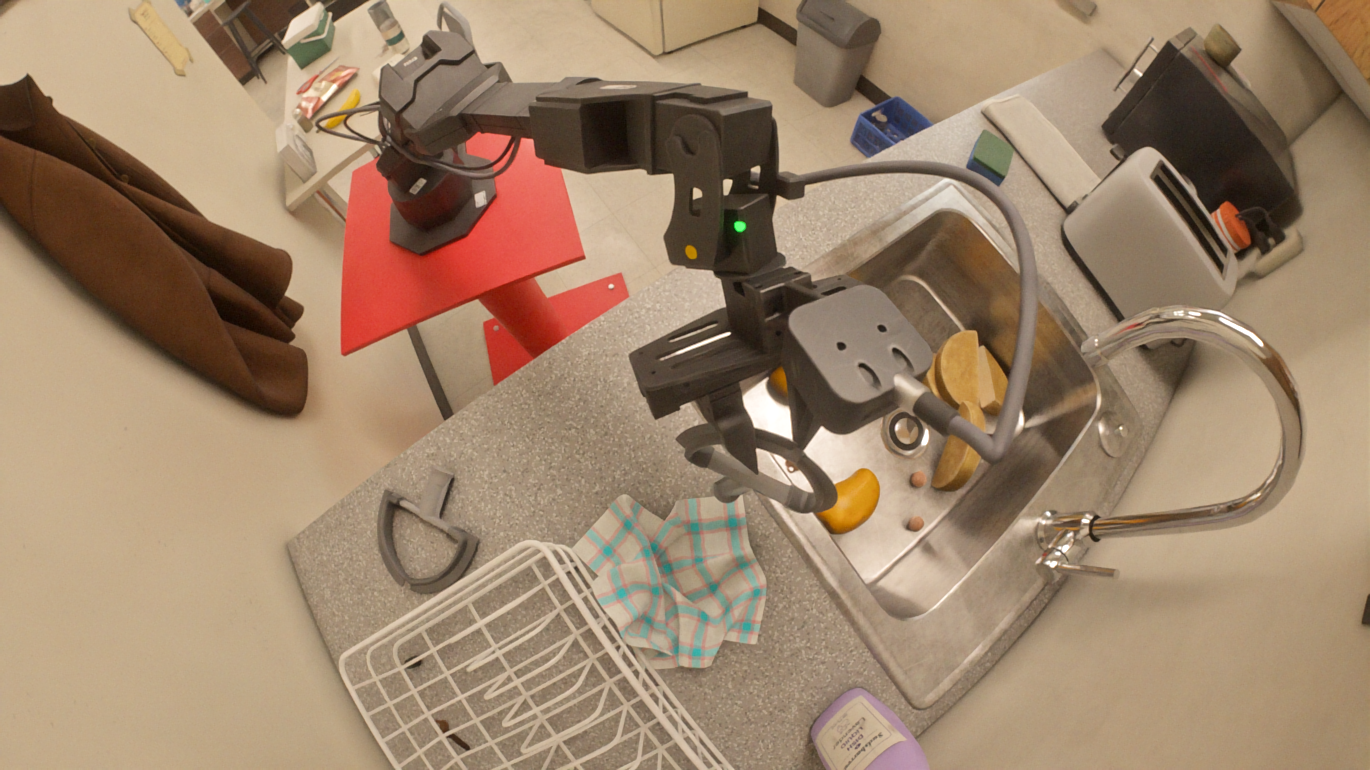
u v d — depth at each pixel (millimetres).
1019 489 487
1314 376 178
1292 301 261
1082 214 498
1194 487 304
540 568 439
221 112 637
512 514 458
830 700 386
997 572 415
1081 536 352
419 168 570
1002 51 1139
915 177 590
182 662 197
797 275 205
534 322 1034
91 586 136
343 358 891
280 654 327
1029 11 940
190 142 498
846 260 542
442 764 359
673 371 227
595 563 439
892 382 148
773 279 210
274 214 805
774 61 1974
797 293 192
